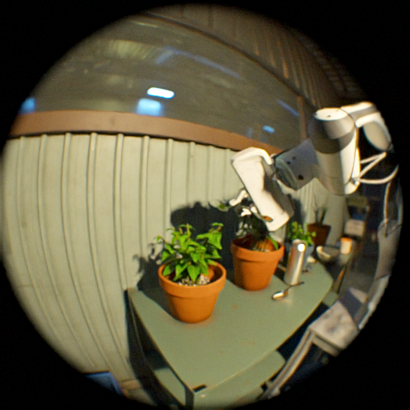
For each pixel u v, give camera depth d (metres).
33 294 0.378
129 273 0.596
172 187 0.653
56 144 0.407
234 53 0.802
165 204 0.637
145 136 0.559
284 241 0.798
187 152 0.665
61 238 0.452
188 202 0.684
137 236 0.602
